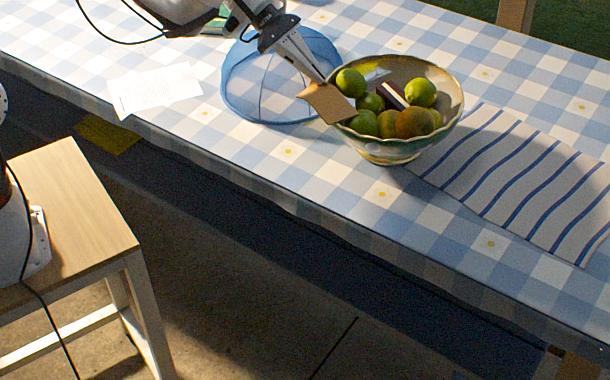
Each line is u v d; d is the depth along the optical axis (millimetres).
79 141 2108
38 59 1867
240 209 1892
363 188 1495
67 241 1426
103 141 2092
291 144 1600
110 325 2175
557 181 1491
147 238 2419
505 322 1618
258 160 1566
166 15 1432
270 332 2140
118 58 1859
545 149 1561
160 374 1715
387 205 1458
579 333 1242
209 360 2078
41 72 1844
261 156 1575
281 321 2166
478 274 1327
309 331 2138
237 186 1954
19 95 2275
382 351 2082
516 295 1291
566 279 1313
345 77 1536
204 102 1717
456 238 1391
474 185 1490
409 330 1611
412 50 1843
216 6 1430
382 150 1423
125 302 2039
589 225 1402
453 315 1636
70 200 1507
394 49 1849
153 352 1651
